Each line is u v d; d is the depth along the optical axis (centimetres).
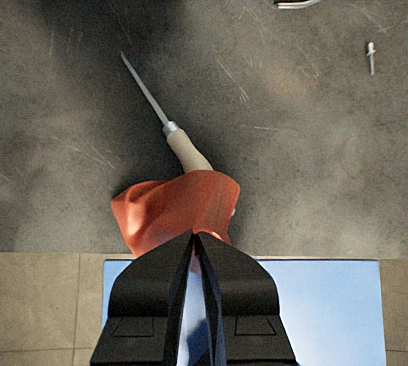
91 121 29.0
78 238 28.1
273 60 30.5
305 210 29.6
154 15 30.1
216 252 9.6
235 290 6.8
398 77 31.1
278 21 30.8
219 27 30.4
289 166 29.8
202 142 29.5
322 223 29.6
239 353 5.7
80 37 29.5
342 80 30.8
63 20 29.5
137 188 27.5
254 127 29.9
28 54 29.1
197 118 29.6
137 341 6.0
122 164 28.9
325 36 31.0
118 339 6.0
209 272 8.9
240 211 29.2
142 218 27.5
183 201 20.1
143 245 25.5
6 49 29.0
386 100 30.9
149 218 27.8
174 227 17.8
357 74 30.9
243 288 6.8
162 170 29.0
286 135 30.0
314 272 32.3
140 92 29.5
